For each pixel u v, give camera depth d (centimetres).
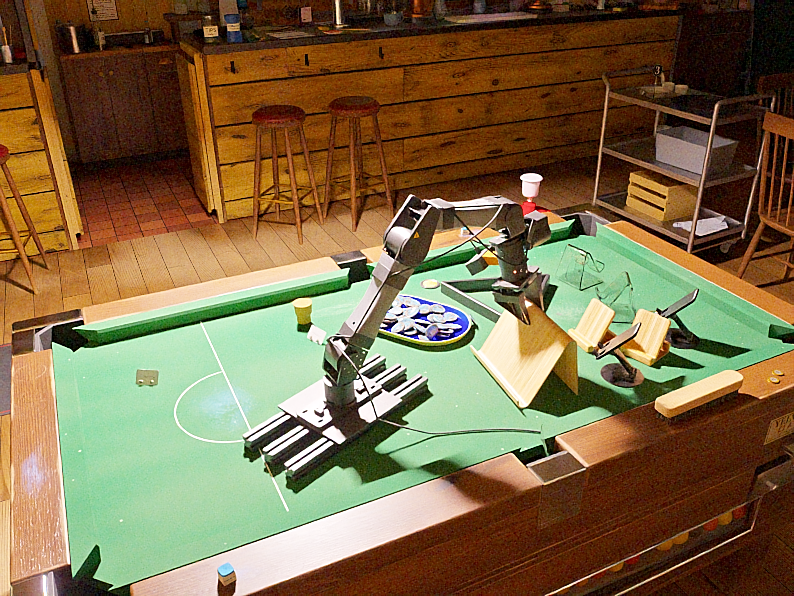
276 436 146.9
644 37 538.3
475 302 191.0
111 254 415.3
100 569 117.5
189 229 446.9
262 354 175.3
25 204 399.3
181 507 130.0
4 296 370.6
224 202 450.6
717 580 199.5
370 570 117.8
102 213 473.7
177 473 138.0
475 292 202.5
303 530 119.6
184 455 142.7
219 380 165.7
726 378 148.8
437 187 508.7
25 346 172.1
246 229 445.5
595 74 533.5
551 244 230.9
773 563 211.5
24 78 372.2
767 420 156.7
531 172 535.6
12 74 368.9
